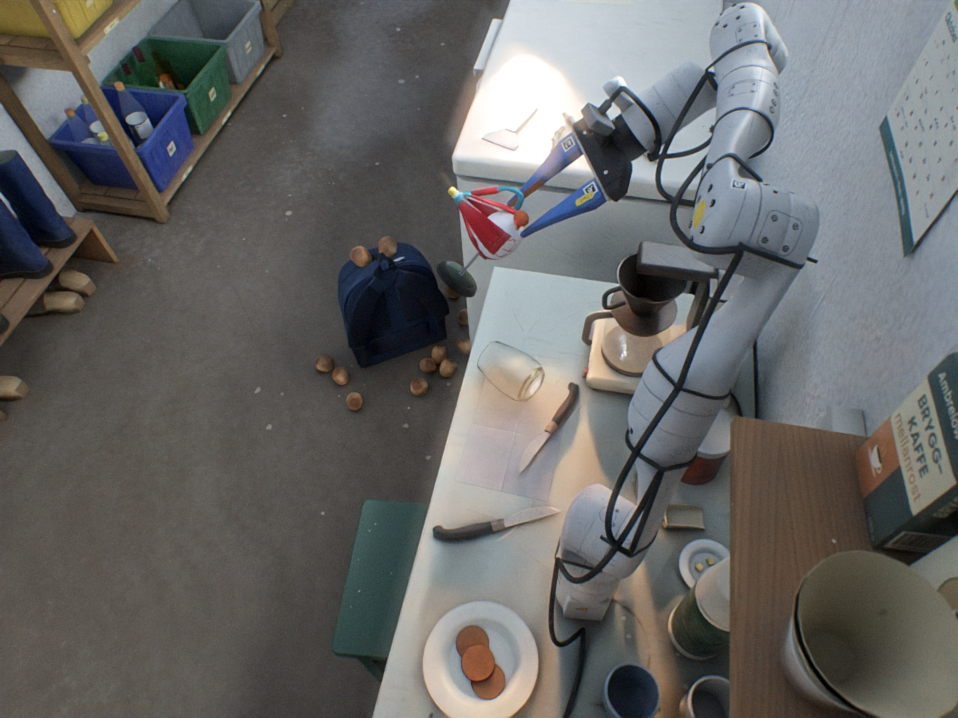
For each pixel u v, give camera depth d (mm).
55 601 1807
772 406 1217
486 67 1782
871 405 809
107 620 1776
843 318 940
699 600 886
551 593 892
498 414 1288
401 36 3451
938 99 751
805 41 1361
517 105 1676
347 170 2834
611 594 991
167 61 2983
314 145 2937
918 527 520
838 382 923
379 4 3650
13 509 1965
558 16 1926
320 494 1979
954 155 695
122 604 1800
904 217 787
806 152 1240
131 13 2848
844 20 1129
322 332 2332
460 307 2386
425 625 1064
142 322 2372
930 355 688
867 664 489
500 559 1125
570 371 1344
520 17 1926
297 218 2668
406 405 2154
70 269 2477
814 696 473
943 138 726
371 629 1324
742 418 645
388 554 1412
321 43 3427
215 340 2319
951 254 677
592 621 1063
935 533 524
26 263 2168
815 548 570
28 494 1992
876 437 578
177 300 2429
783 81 1499
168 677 1692
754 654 522
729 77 769
